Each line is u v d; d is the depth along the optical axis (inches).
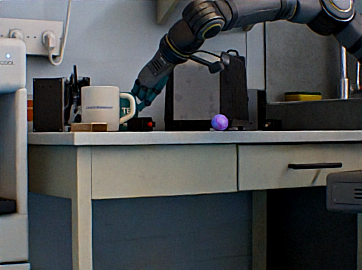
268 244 93.76
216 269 90.60
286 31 95.65
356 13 65.57
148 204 85.97
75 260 61.32
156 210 86.49
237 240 92.15
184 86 70.72
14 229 63.08
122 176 62.99
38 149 67.61
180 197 88.09
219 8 59.65
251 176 69.43
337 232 83.92
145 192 64.08
